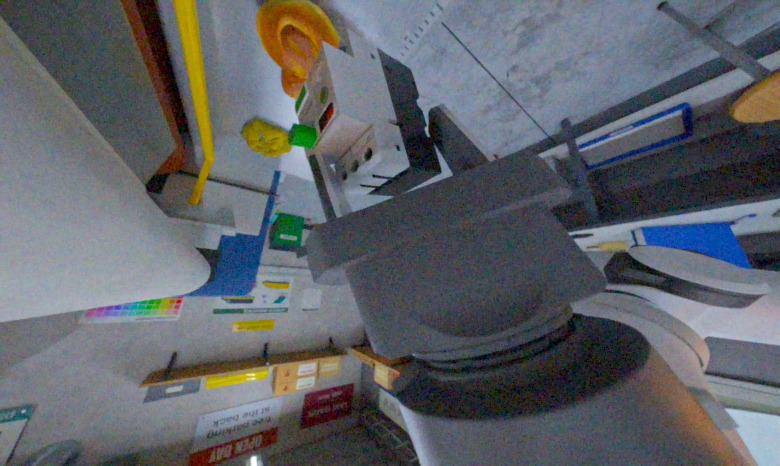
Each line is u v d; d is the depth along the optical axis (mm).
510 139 1573
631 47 975
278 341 3117
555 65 1060
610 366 52
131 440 2181
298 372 2824
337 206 101
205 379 2592
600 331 72
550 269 69
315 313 3506
